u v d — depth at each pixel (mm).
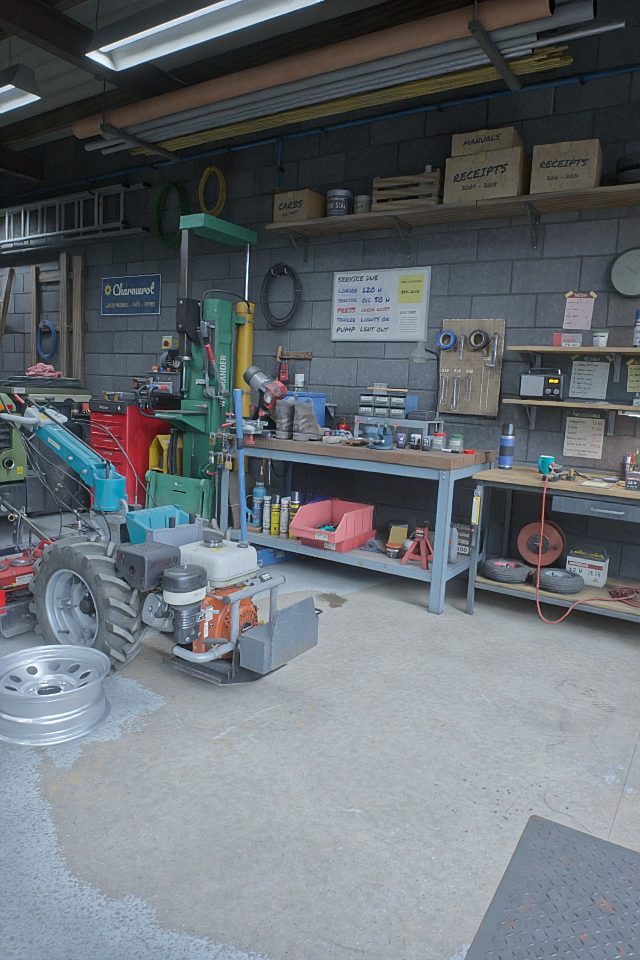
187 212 5116
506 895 1515
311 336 4629
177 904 1444
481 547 4046
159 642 2912
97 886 1482
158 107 3706
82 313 5961
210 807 1791
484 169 3542
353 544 3909
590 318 3588
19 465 4544
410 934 1393
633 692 2633
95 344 5950
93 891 1466
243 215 4860
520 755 2130
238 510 4321
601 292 3550
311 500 4600
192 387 4576
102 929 1363
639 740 2255
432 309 4103
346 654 2888
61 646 2405
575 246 3595
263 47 4045
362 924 1415
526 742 2213
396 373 4288
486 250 3875
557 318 3689
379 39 2904
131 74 4046
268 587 2464
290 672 2676
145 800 1805
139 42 3283
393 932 1397
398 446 3743
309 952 1335
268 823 1737
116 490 2788
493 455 3906
